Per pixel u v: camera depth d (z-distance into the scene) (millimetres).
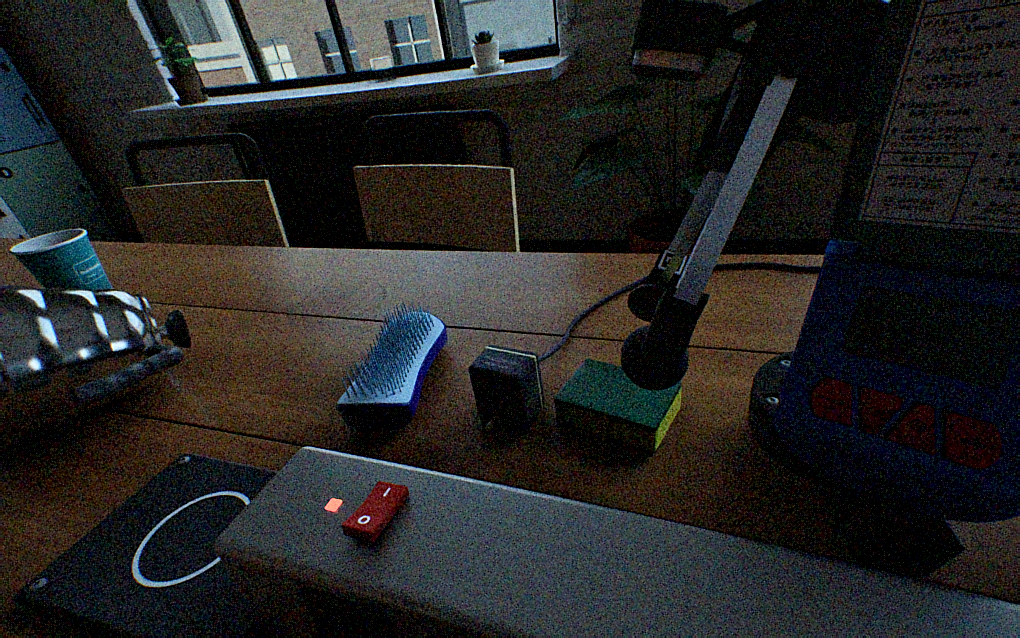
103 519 414
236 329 647
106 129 3043
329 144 2375
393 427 439
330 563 251
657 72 341
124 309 515
